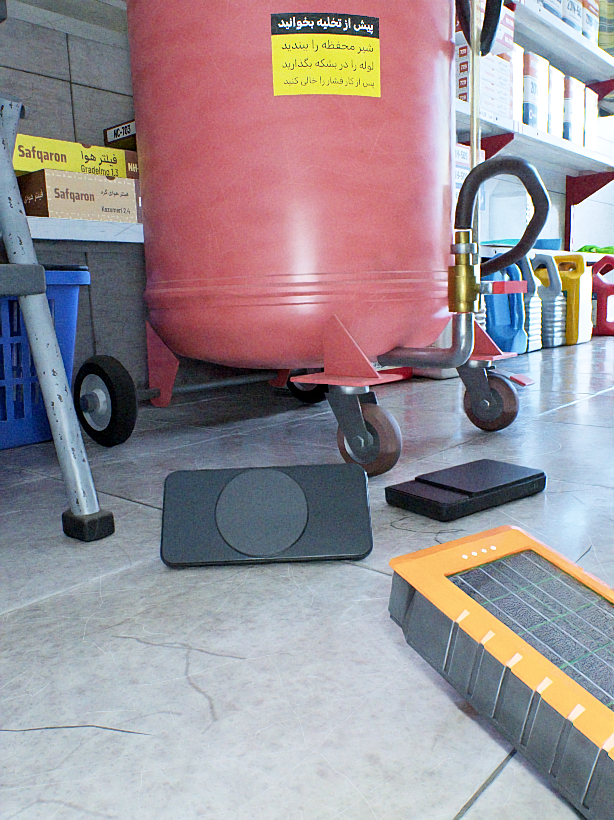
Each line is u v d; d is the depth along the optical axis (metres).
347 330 0.730
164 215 0.761
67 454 0.542
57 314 0.914
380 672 0.335
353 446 0.686
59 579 0.465
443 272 0.789
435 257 0.775
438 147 0.762
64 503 0.644
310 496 0.493
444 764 0.268
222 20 0.677
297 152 0.687
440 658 0.278
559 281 2.126
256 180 0.695
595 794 0.220
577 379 1.380
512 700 0.246
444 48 0.759
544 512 0.566
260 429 0.975
